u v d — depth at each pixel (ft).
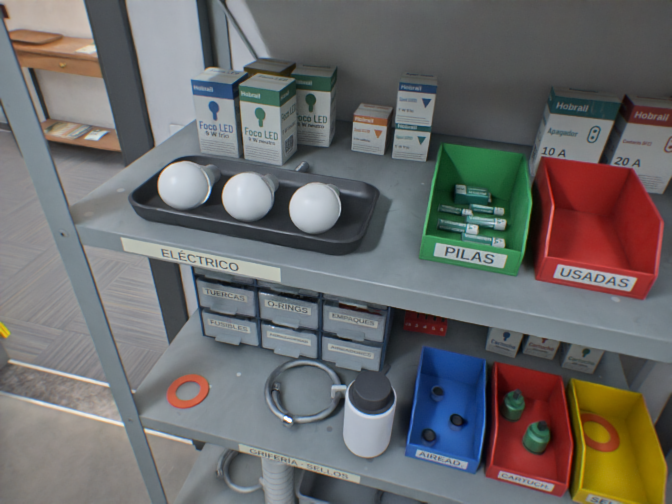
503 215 2.073
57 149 11.885
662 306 1.654
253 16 2.740
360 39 2.666
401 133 2.435
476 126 2.777
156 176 2.089
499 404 2.758
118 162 11.482
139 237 1.845
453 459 2.397
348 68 2.771
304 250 1.821
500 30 2.475
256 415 2.640
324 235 1.880
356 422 2.300
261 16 2.729
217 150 2.437
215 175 2.120
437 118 2.807
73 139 10.969
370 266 1.759
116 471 5.404
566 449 2.362
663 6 2.261
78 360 6.636
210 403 2.690
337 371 2.911
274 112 2.238
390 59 2.686
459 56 2.590
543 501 2.334
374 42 2.657
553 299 1.656
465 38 2.535
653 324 1.578
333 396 2.741
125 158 3.533
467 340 3.171
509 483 2.395
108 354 2.337
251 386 2.794
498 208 2.054
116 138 11.129
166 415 2.617
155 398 2.701
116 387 2.491
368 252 1.829
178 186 1.851
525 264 1.813
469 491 2.354
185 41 2.923
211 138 2.405
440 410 2.705
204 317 3.043
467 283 1.705
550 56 2.486
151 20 2.903
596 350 2.880
